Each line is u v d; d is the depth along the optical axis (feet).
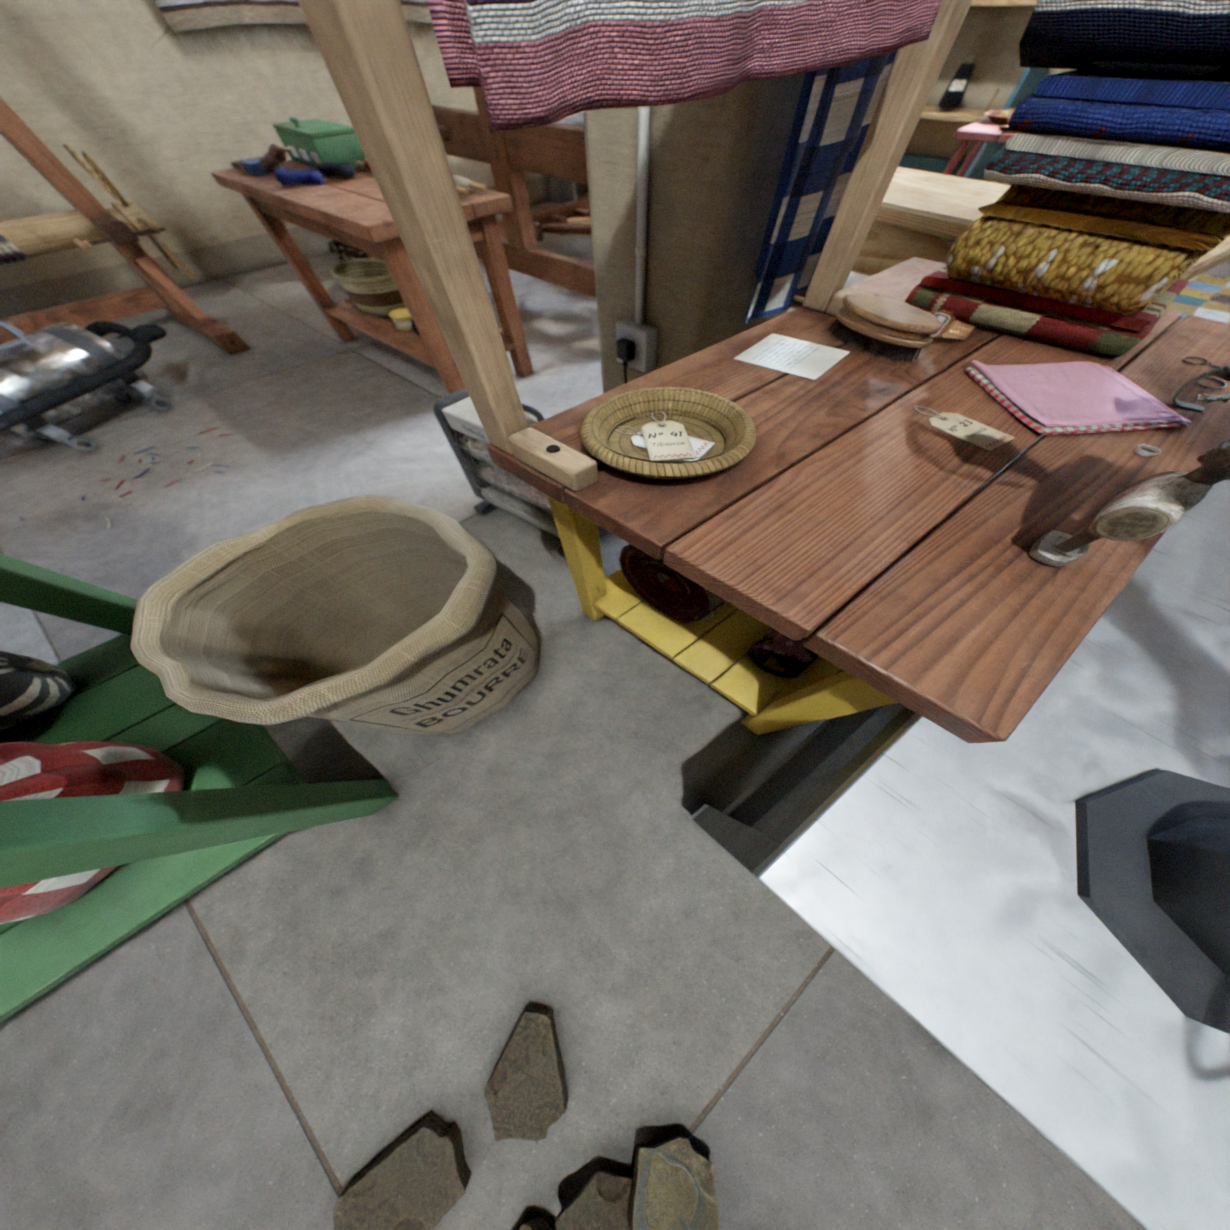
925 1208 1.504
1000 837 0.997
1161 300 1.589
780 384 1.568
